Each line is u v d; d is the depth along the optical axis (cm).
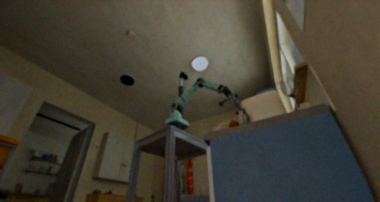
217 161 83.2
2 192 364.8
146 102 367.1
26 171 455.7
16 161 443.8
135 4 193.0
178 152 131.0
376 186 50.5
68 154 363.1
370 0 32.4
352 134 58.2
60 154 541.8
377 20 32.3
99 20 208.4
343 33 46.1
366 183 52.4
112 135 342.6
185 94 132.5
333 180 57.2
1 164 110.3
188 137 102.3
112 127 372.7
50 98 276.5
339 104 61.5
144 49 247.4
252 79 306.7
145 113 407.7
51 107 284.9
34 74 264.9
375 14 32.3
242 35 229.3
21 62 253.4
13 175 430.8
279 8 104.1
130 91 333.0
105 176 305.1
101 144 333.4
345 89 54.0
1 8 190.7
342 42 47.9
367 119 46.6
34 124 452.4
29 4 190.2
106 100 358.7
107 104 372.0
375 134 44.6
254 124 81.2
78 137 360.4
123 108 387.1
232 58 264.1
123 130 398.7
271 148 72.3
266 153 72.5
